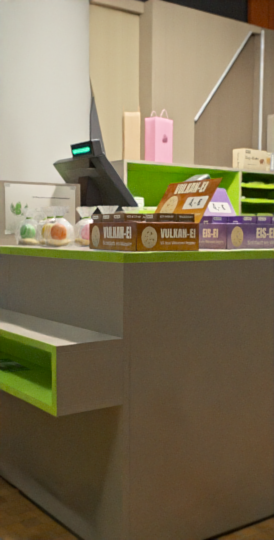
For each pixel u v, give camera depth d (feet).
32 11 13.861
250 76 17.688
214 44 16.558
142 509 5.817
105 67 15.385
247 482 6.587
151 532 5.900
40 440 6.959
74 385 5.298
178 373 5.937
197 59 16.275
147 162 13.140
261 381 6.589
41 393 5.695
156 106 15.655
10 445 7.623
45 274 6.671
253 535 6.501
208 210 7.365
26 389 5.836
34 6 13.862
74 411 5.318
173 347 5.878
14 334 5.805
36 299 6.870
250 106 17.776
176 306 5.860
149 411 5.775
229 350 6.291
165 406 5.878
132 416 5.669
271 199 16.122
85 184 8.670
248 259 6.343
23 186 7.908
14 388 5.879
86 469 6.174
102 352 5.433
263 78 17.662
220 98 17.123
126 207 8.584
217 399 6.250
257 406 6.584
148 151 13.670
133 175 14.504
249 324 6.423
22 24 13.854
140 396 5.703
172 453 5.971
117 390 5.553
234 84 17.371
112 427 5.755
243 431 6.494
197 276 5.977
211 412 6.217
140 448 5.749
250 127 17.839
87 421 6.113
